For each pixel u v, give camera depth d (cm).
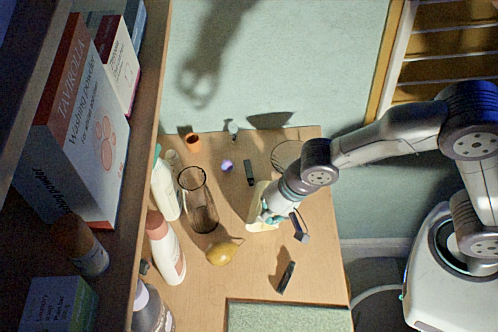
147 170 72.8
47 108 49.2
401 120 65.3
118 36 74.5
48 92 50.6
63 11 49.7
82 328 55.3
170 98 126.8
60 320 52.5
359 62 114.9
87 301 57.3
